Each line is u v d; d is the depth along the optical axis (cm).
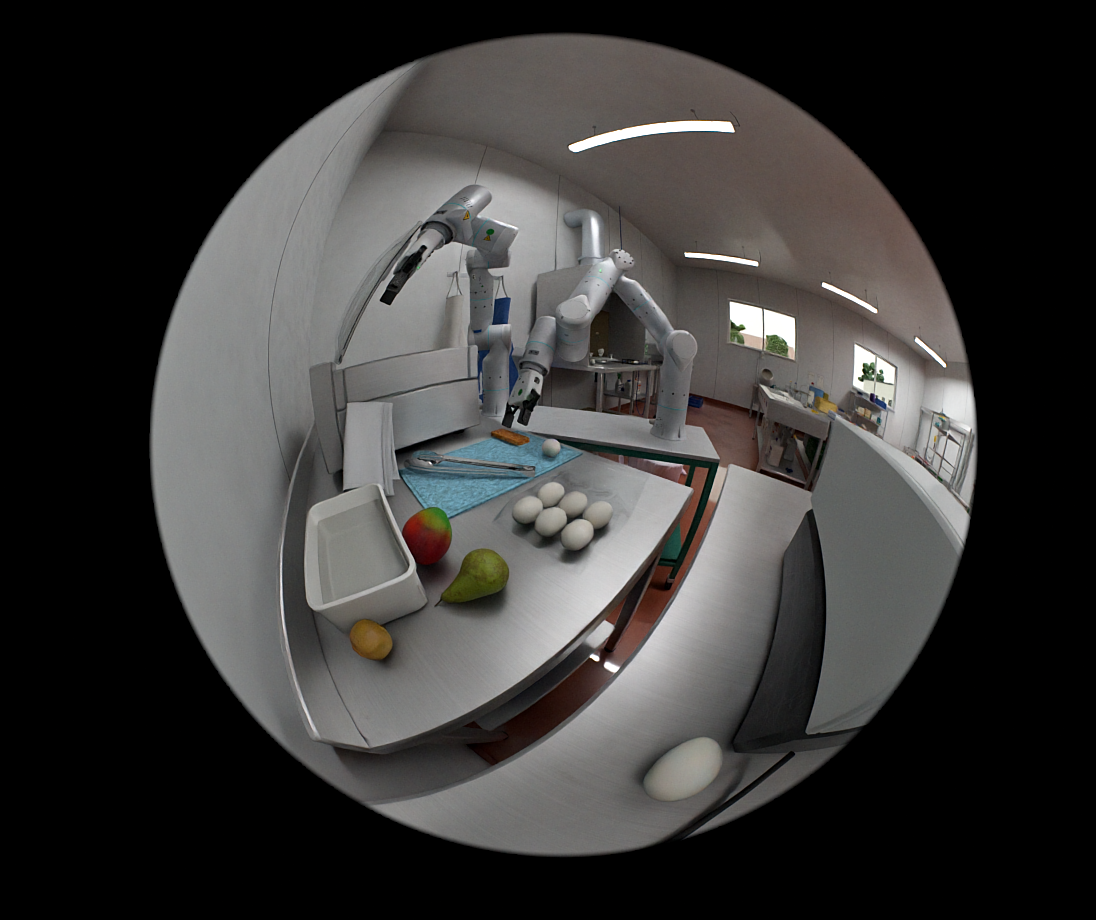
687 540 94.5
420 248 29.6
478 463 55.7
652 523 40.4
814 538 12.4
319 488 39.9
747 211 139.5
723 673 9.2
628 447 89.3
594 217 190.4
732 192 114.6
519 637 21.1
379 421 46.4
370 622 14.8
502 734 32.0
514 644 20.1
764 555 20.3
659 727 6.3
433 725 7.7
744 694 6.3
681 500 46.4
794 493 31.1
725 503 31.2
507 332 104.9
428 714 8.9
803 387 375.2
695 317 523.2
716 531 25.9
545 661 18.4
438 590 25.6
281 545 13.6
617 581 29.3
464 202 31.7
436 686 12.7
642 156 106.9
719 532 25.6
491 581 24.0
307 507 32.3
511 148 102.0
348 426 40.6
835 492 10.6
